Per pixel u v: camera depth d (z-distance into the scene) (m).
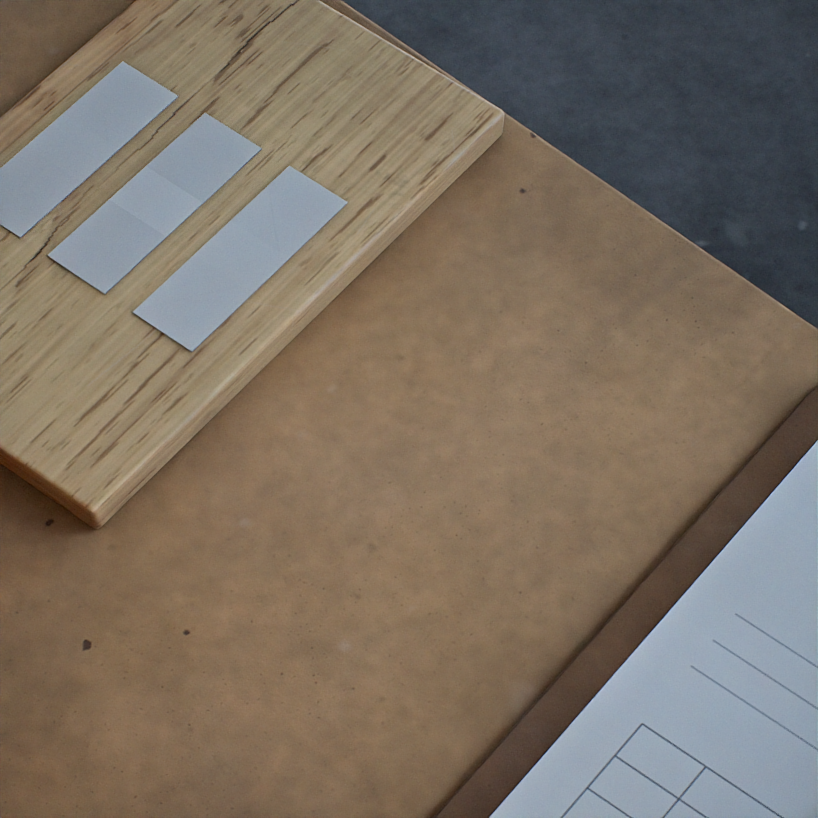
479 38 1.792
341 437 0.596
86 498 0.573
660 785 0.550
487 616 0.574
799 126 1.760
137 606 0.573
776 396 0.605
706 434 0.599
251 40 0.641
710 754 0.554
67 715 0.559
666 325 0.615
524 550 0.583
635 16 1.806
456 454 0.595
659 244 0.627
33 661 0.565
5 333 0.595
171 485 0.589
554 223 0.629
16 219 0.610
